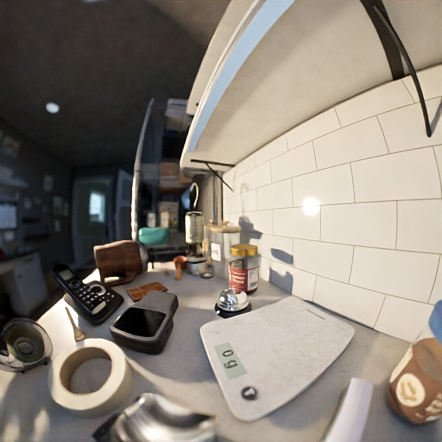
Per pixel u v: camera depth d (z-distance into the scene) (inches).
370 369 2.26
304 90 6.47
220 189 30.22
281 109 9.07
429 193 2.51
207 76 13.71
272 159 14.53
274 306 9.52
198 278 16.95
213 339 6.29
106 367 2.85
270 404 2.24
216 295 12.83
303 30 2.15
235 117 10.61
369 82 3.52
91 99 24.91
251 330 7.05
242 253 12.47
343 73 3.90
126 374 2.74
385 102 3.40
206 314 9.65
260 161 16.54
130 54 15.77
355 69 3.19
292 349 5.05
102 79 19.49
